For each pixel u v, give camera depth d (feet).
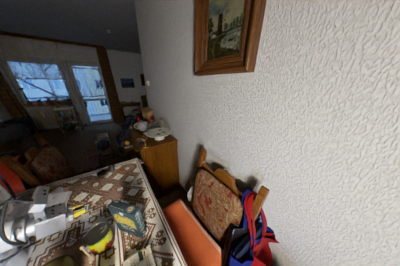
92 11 5.839
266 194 1.633
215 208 2.198
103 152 7.027
